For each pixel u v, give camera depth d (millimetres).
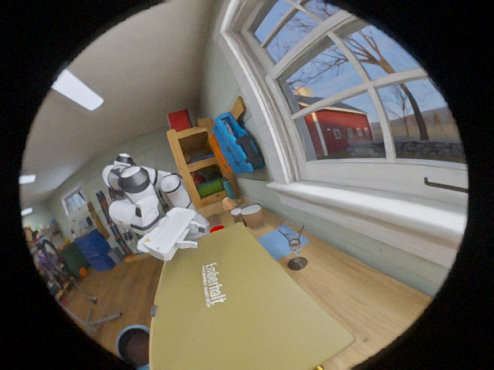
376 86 113
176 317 148
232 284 233
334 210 321
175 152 1137
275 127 450
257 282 225
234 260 315
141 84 725
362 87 142
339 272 248
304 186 425
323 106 274
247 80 397
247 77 387
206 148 2267
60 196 1193
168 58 554
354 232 282
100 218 1774
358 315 106
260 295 189
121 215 271
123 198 1943
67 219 1339
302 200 454
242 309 164
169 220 328
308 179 467
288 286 193
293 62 245
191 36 386
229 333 114
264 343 87
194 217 385
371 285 157
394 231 152
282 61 266
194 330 119
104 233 1800
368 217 218
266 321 129
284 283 203
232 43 318
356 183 280
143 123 1530
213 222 813
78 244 1214
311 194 349
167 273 297
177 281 261
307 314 121
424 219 76
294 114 381
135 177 289
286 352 62
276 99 410
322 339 65
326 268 282
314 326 94
